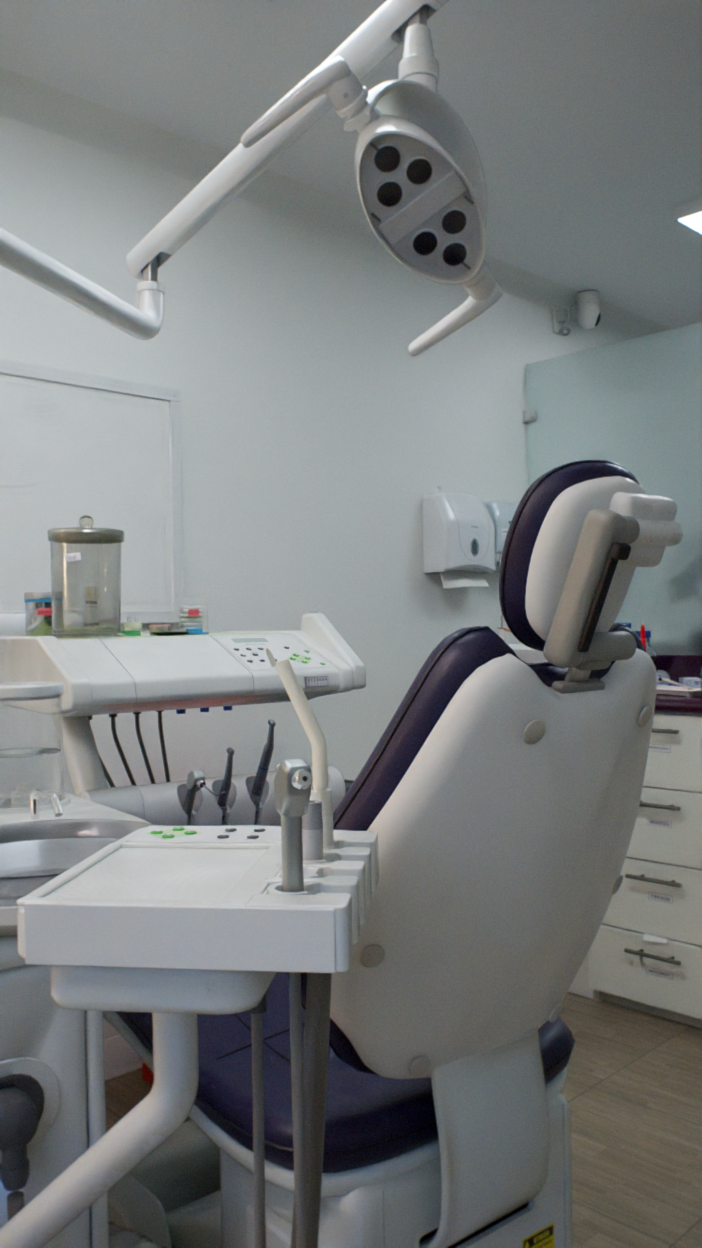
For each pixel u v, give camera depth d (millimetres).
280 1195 1169
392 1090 1170
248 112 2557
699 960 2716
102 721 2556
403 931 1012
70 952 705
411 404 3406
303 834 827
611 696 1070
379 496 3286
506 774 998
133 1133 808
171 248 1787
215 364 2831
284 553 2995
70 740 1720
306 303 3079
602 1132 2214
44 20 2142
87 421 2531
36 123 2459
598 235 3427
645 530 987
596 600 967
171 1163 1702
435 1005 1065
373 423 3274
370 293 3278
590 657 1013
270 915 687
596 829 1104
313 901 695
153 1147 813
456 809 988
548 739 1011
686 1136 2185
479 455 3659
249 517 2905
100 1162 824
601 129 2679
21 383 2408
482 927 1045
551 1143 1261
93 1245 1086
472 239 1296
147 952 698
